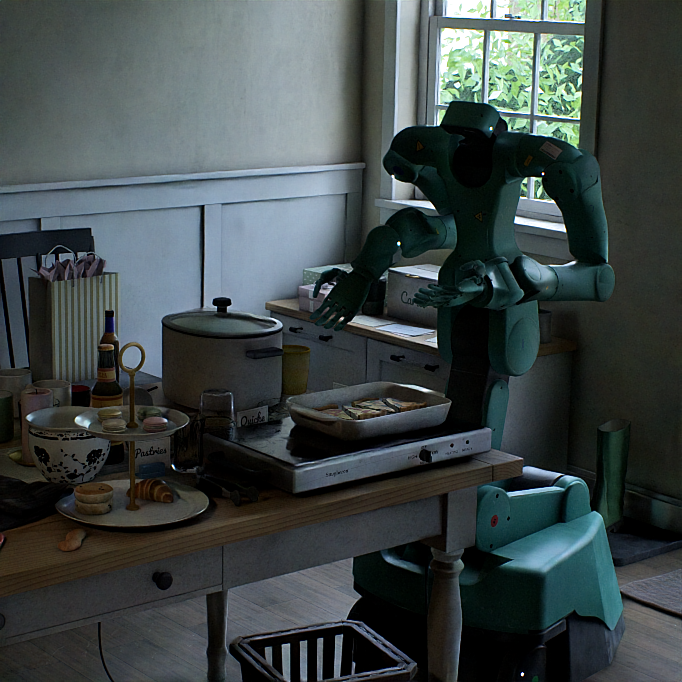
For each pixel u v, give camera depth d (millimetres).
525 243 5590
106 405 3226
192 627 4437
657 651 4344
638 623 4532
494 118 3770
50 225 5428
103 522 2902
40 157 5379
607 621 4109
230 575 3006
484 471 3304
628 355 5314
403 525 3258
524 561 3870
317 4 5971
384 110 6060
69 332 5111
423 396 3414
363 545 3199
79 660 4208
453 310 3960
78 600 2806
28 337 5314
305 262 6139
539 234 5513
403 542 3266
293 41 5933
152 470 3177
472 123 3756
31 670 4142
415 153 3926
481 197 3833
